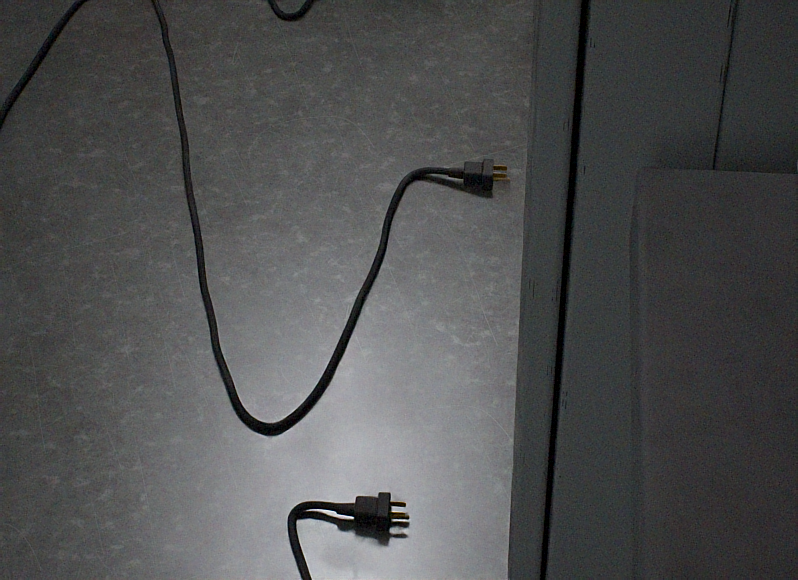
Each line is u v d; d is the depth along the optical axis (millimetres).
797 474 384
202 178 2244
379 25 2446
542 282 624
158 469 1934
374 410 1986
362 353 2043
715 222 436
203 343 2057
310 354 2043
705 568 368
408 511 1892
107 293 2112
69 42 2429
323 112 2325
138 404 1996
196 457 1945
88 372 2029
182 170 2254
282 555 1856
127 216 2199
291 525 1872
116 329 2073
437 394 2001
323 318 2081
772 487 381
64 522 1888
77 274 2133
